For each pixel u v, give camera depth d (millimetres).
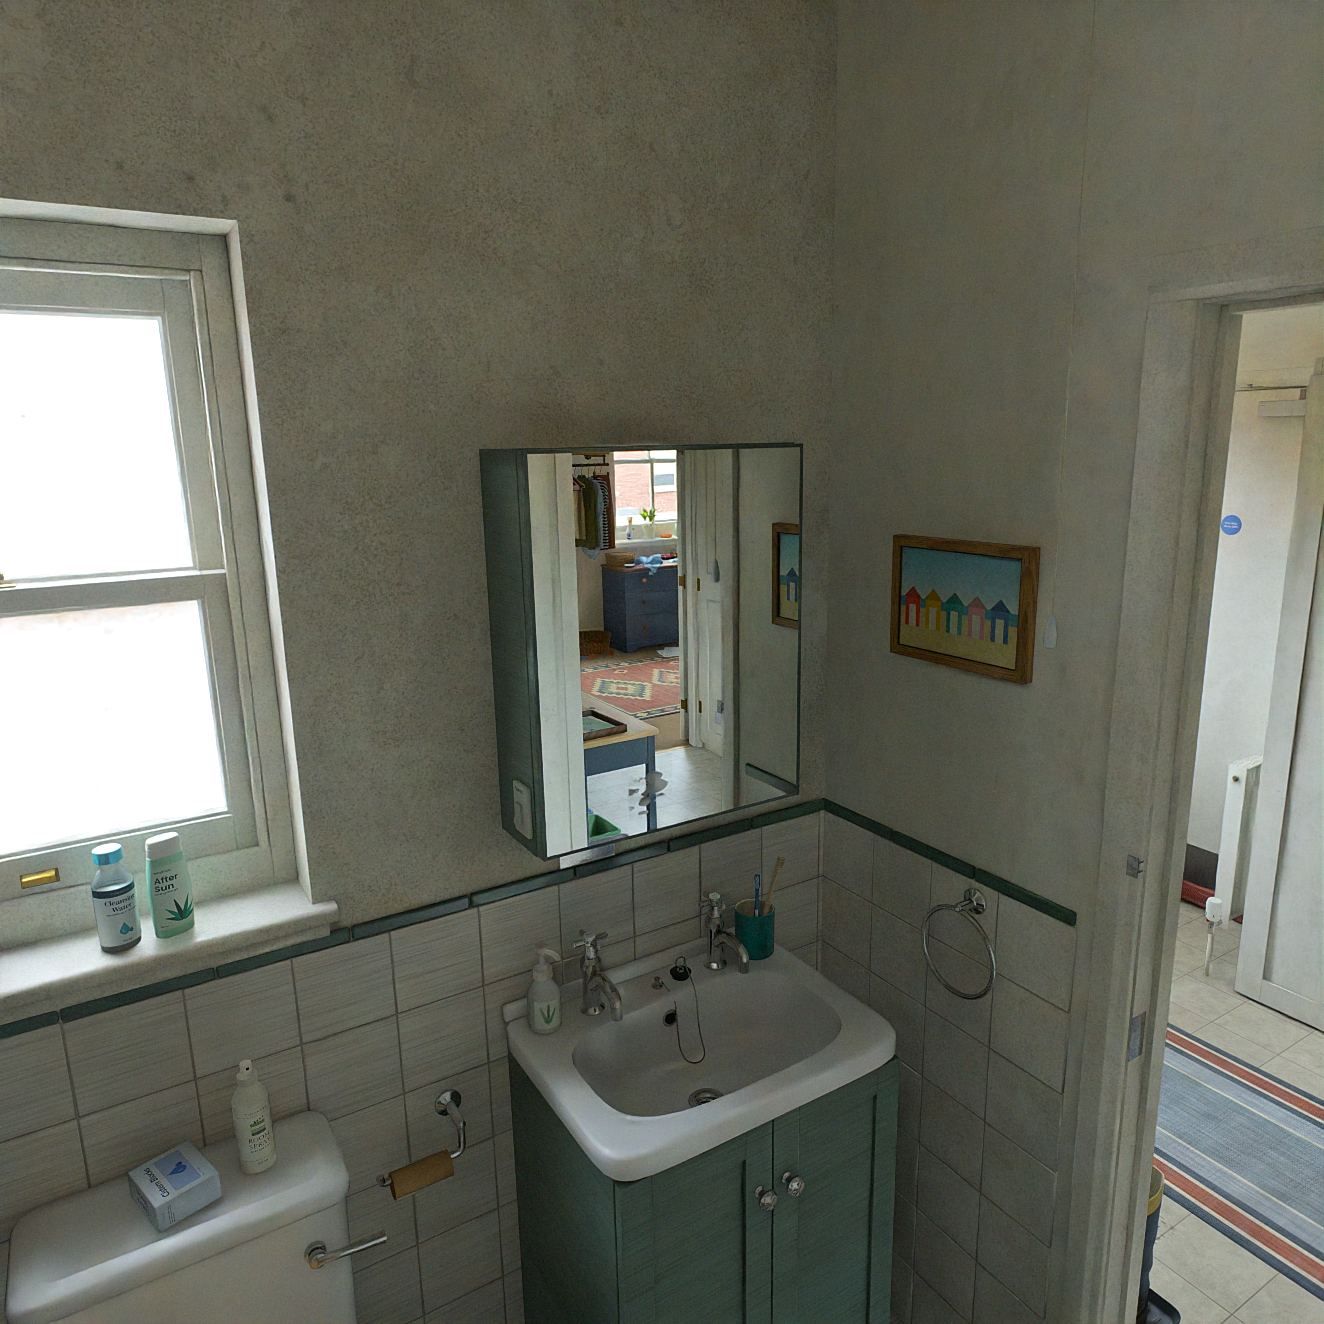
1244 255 1171
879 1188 1679
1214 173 1204
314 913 1469
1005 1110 1700
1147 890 1421
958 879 1724
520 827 1538
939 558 1655
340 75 1308
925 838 1793
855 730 1922
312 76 1290
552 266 1514
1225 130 1187
